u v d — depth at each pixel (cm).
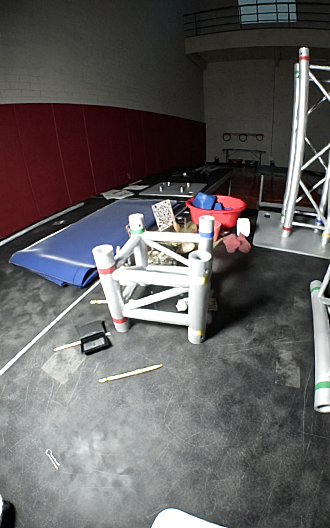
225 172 325.3
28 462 30.2
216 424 39.0
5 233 226.1
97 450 34.6
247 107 732.7
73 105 266.7
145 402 44.8
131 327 66.0
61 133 264.9
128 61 343.9
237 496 25.6
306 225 105.2
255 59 609.1
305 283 78.1
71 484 27.8
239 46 471.8
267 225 127.9
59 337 62.6
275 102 675.0
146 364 54.2
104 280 53.6
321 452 29.1
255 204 365.9
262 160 823.6
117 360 55.5
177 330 64.1
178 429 38.8
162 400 45.1
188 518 22.6
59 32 198.7
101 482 28.9
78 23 215.7
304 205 360.6
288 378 46.1
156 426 39.6
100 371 52.3
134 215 72.6
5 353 55.7
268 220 135.2
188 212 152.6
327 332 51.0
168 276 50.4
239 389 45.8
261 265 91.6
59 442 35.3
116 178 404.4
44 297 80.4
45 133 241.7
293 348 53.7
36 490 25.5
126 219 140.9
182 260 75.4
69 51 227.2
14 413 39.7
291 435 34.0
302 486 24.5
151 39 382.0
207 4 536.7
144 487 28.4
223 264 94.3
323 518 18.1
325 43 362.1
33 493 24.8
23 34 159.7
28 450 32.5
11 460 29.8
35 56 188.1
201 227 67.1
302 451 30.4
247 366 51.1
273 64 594.5
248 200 388.9
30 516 20.7
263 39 431.5
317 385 40.1
